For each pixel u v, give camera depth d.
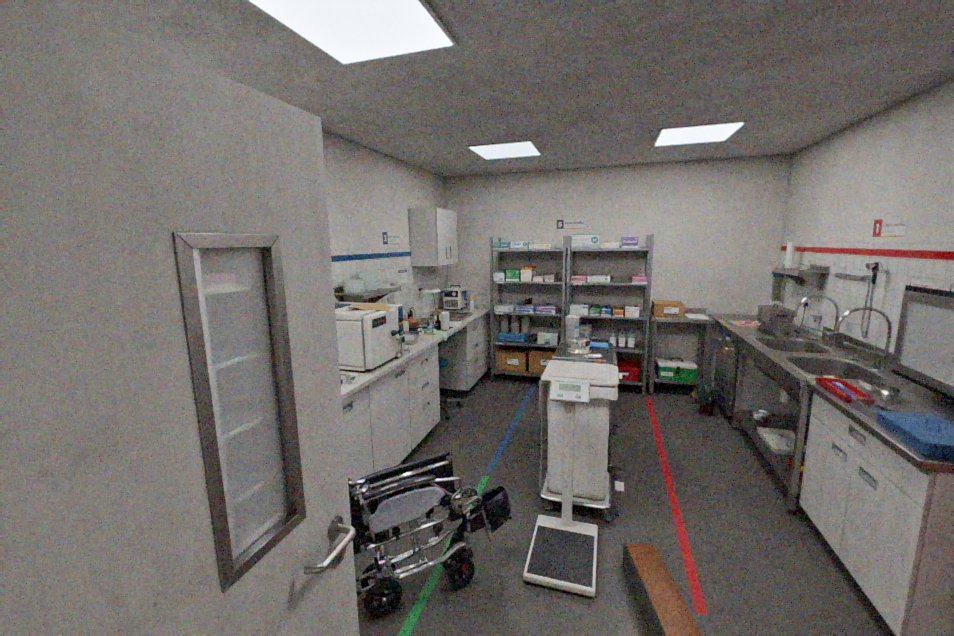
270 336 0.840
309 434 0.930
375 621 1.913
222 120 0.694
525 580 2.103
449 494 1.985
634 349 4.638
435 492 1.946
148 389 0.597
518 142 3.512
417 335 3.801
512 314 4.952
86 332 0.523
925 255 2.387
